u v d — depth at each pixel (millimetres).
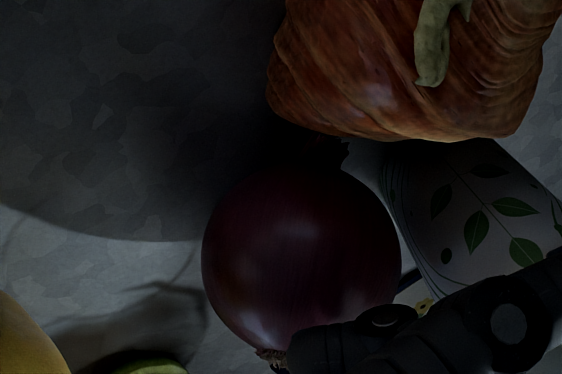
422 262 333
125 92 281
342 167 352
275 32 289
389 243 299
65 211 306
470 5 214
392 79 225
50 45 257
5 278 316
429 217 329
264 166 332
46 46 256
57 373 280
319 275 280
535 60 250
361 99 236
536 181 331
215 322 390
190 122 302
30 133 276
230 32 282
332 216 285
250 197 294
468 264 306
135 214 322
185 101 294
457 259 311
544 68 361
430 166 338
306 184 292
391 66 223
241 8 277
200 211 335
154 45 273
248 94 304
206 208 335
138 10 261
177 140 305
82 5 252
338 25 229
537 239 297
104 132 289
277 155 331
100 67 270
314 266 280
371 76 227
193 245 347
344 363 253
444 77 223
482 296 194
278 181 295
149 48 273
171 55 278
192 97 294
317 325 286
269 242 282
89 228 317
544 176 419
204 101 298
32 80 263
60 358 291
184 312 376
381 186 365
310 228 282
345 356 252
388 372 182
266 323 288
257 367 432
